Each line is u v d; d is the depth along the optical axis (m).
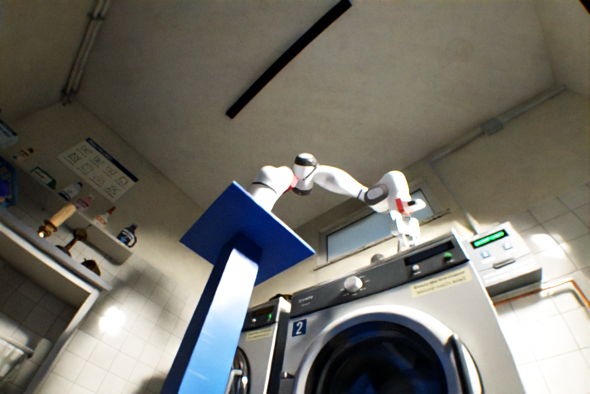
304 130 1.907
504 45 1.126
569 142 0.925
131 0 1.398
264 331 0.939
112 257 1.747
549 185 0.930
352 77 1.552
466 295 0.487
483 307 0.444
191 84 1.805
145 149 2.322
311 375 0.627
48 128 1.720
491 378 0.360
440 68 1.356
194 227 0.780
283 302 1.005
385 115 1.678
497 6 0.994
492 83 1.306
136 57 1.702
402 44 1.325
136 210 2.092
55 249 0.992
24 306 1.234
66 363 1.286
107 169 2.014
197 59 1.661
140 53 1.676
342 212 2.201
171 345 1.837
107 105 2.040
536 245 0.856
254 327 1.000
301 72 1.604
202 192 2.574
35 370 1.152
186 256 2.304
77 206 1.579
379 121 1.720
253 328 1.006
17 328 1.166
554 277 0.739
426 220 1.413
